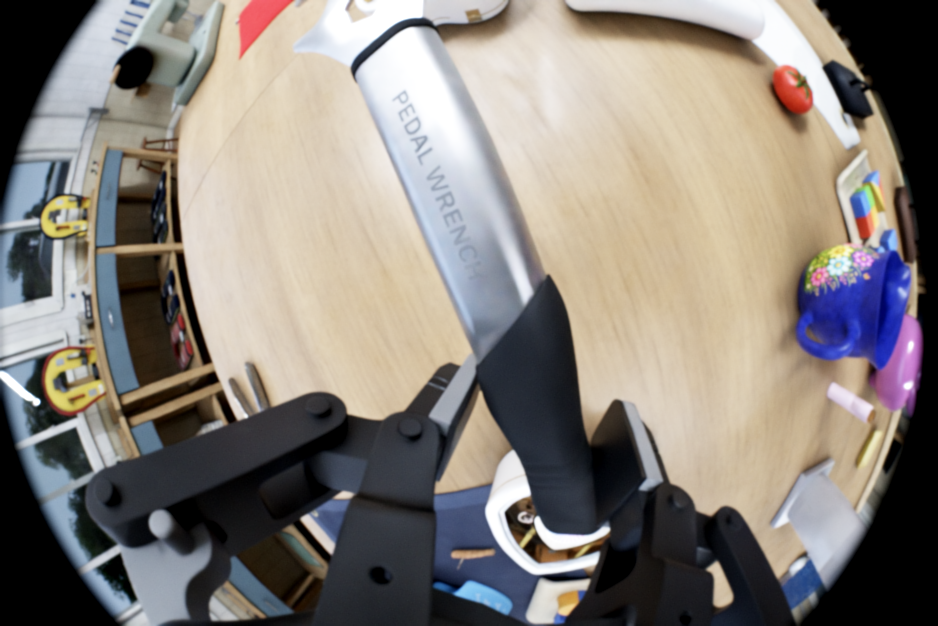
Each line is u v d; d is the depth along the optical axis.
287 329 0.304
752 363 0.161
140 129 1.132
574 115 0.185
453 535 0.280
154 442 0.702
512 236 0.055
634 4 0.117
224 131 0.316
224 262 0.338
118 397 0.598
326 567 1.202
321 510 0.358
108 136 0.752
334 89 0.243
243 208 0.308
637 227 0.185
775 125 0.113
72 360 0.416
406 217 0.238
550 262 0.209
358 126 0.240
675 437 0.192
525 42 0.182
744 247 0.154
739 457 0.168
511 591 0.276
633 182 0.180
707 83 0.136
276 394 0.334
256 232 0.303
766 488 0.150
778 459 0.145
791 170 0.116
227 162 0.316
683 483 0.192
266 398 0.345
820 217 0.107
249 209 0.304
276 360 0.321
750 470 0.161
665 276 0.183
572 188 0.196
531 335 0.058
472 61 0.199
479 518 0.264
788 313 0.140
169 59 0.228
